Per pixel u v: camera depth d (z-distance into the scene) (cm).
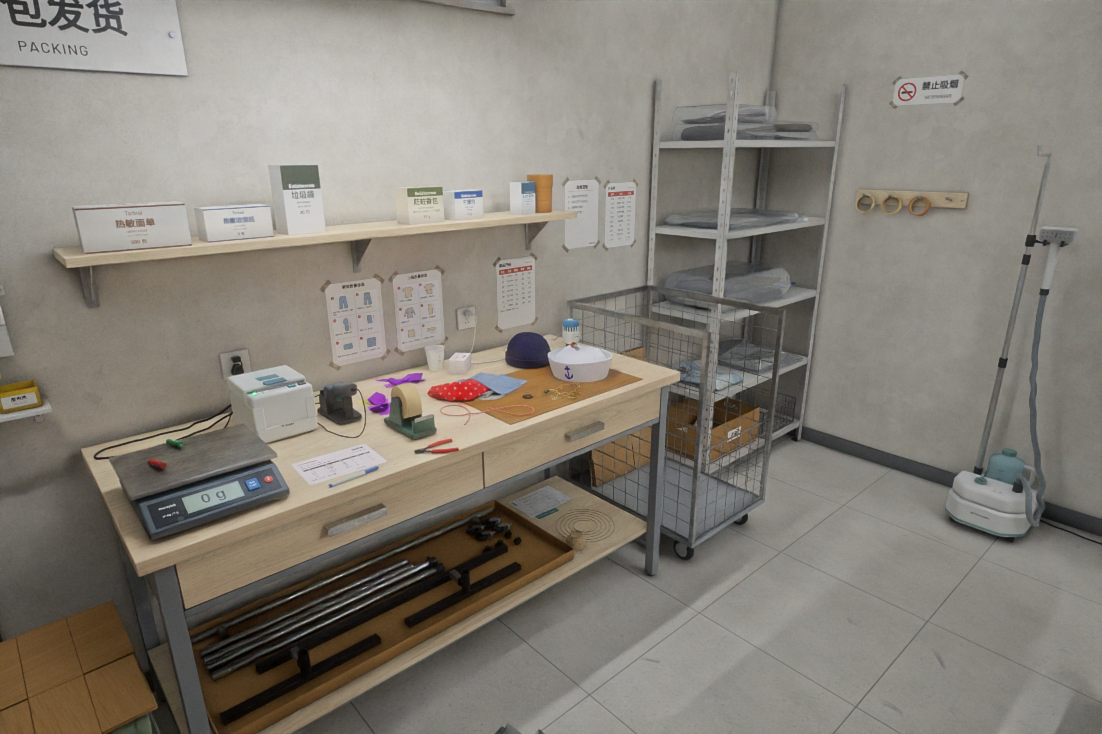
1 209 163.2
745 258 392.4
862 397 367.0
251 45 191.3
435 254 249.2
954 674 220.0
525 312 286.2
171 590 141.8
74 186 171.7
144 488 144.1
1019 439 313.6
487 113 249.8
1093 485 295.6
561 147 277.9
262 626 210.4
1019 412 311.2
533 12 252.8
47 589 189.5
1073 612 248.7
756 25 346.5
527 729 200.7
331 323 227.9
